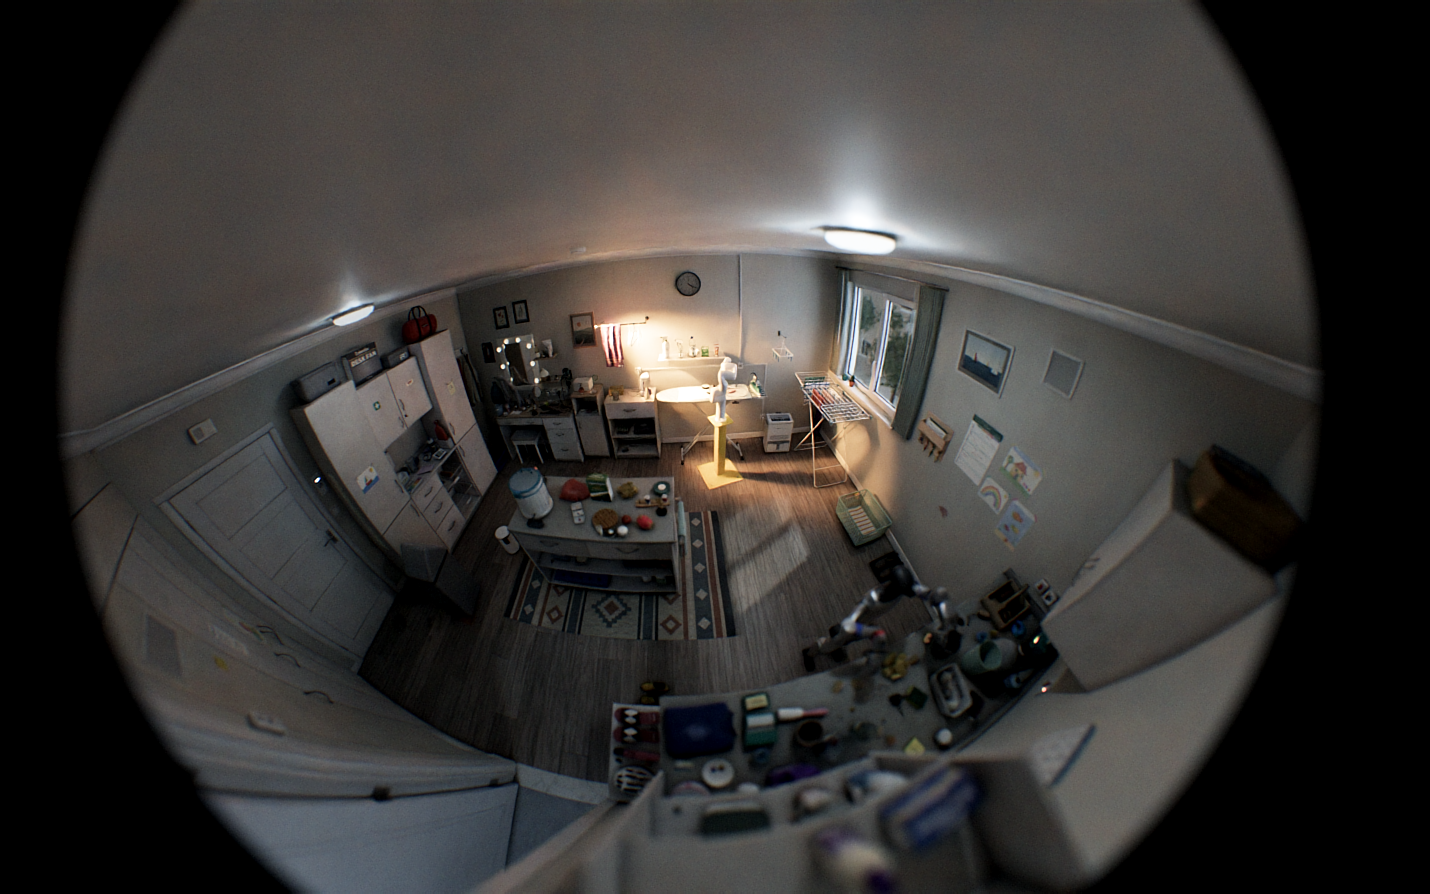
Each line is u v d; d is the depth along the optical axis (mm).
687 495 3134
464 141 134
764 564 2233
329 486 944
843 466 3314
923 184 247
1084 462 429
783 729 536
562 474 3436
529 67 81
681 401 3264
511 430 3690
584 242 1409
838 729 473
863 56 71
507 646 1322
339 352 1175
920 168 203
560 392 3637
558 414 3350
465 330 3209
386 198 149
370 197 127
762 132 219
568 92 122
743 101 158
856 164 259
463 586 1531
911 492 1971
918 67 61
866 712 501
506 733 669
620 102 152
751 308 3354
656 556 1696
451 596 1328
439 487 2064
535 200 402
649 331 3419
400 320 1972
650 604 1908
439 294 2596
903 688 533
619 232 1176
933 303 1615
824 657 1307
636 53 93
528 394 3680
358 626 715
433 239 401
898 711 446
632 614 1810
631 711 819
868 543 2209
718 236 1756
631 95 144
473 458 2758
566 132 187
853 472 3073
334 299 417
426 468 2019
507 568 2046
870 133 168
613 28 67
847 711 536
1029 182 102
